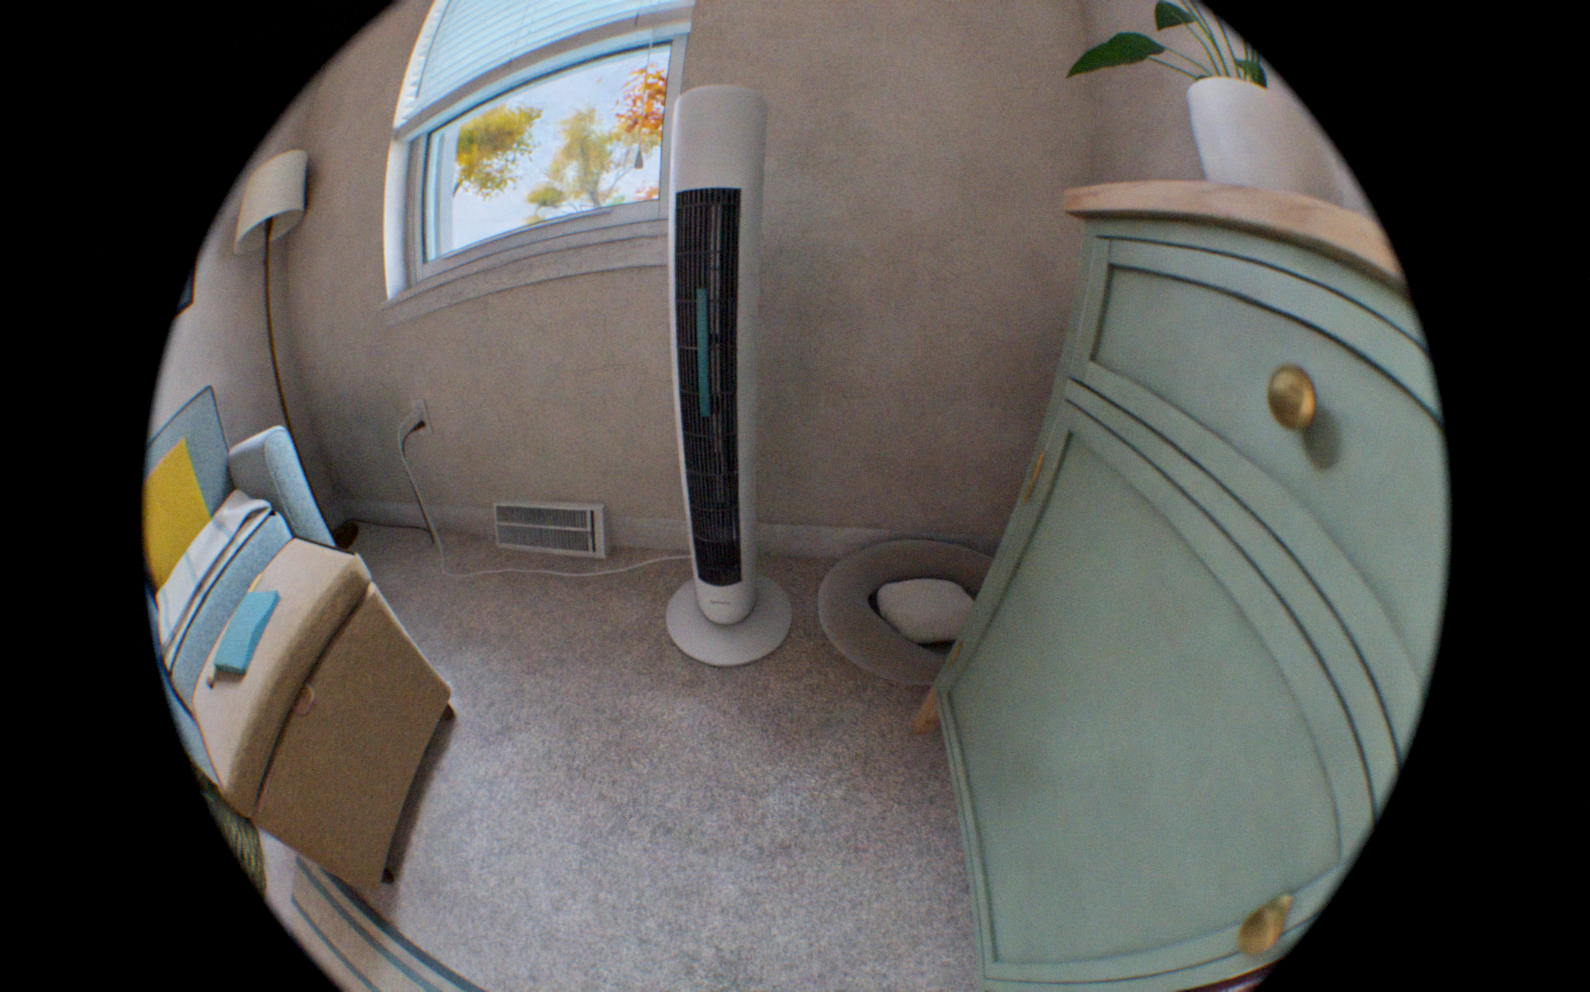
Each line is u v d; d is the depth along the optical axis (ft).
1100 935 0.401
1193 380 0.524
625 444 2.882
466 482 3.065
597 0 0.795
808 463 2.966
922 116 1.534
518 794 1.542
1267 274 0.243
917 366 2.524
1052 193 1.714
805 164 1.787
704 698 2.274
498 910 0.939
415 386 2.464
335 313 1.822
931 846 1.550
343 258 1.514
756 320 1.687
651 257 2.072
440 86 0.885
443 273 2.176
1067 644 0.962
